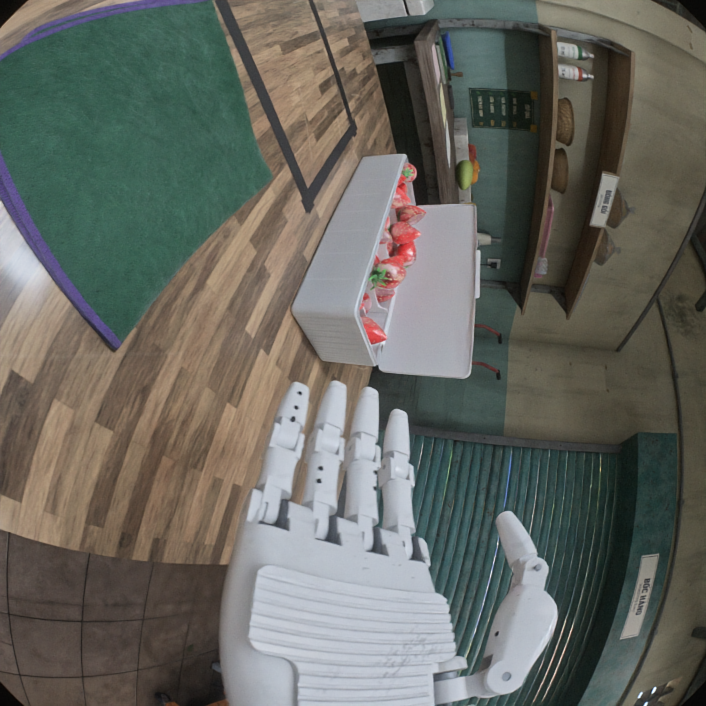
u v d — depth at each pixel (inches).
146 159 5.55
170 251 6.78
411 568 4.29
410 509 5.65
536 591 3.74
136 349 6.61
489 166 54.67
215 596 47.53
